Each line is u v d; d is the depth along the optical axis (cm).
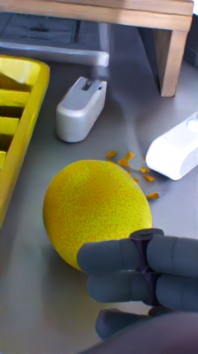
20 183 42.1
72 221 30.1
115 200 30.3
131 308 31.8
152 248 17.8
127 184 31.8
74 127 47.1
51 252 35.4
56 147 47.5
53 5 53.3
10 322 30.0
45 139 48.6
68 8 53.4
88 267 18.5
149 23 53.8
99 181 31.1
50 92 57.6
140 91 60.2
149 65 67.7
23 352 28.4
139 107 56.5
